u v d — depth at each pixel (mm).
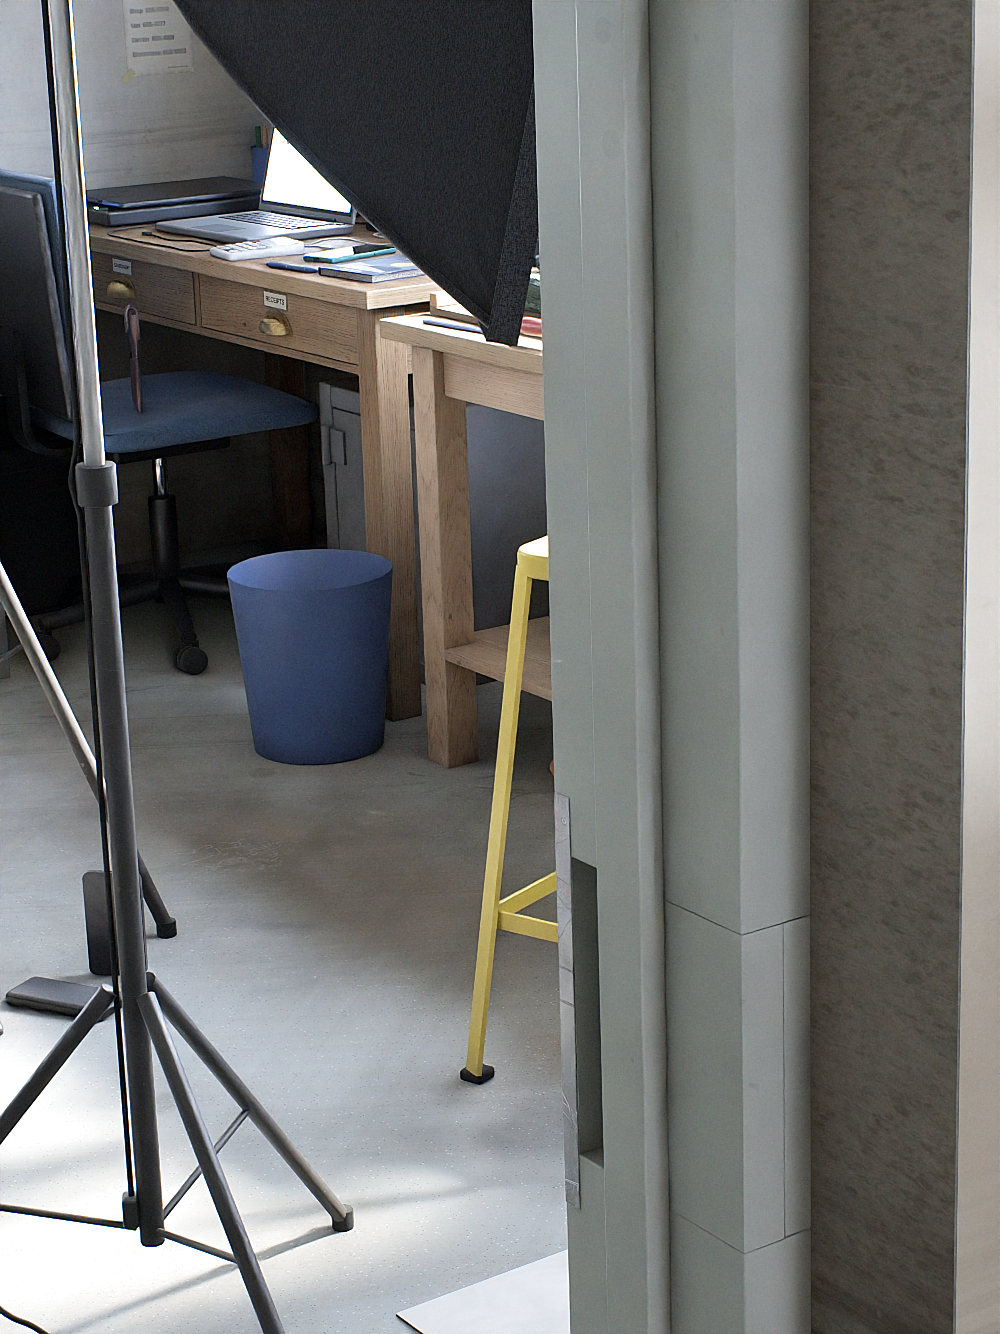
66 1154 3211
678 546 1020
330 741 4530
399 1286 2891
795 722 1025
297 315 4779
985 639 957
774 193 966
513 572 4931
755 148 957
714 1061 1062
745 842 1024
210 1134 3249
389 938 3813
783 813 1031
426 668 4498
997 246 921
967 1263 1021
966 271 917
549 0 1023
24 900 3998
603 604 1045
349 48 2193
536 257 4681
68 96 2355
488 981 3317
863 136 946
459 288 2202
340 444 5032
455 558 4418
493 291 2194
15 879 4081
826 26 951
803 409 994
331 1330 2810
